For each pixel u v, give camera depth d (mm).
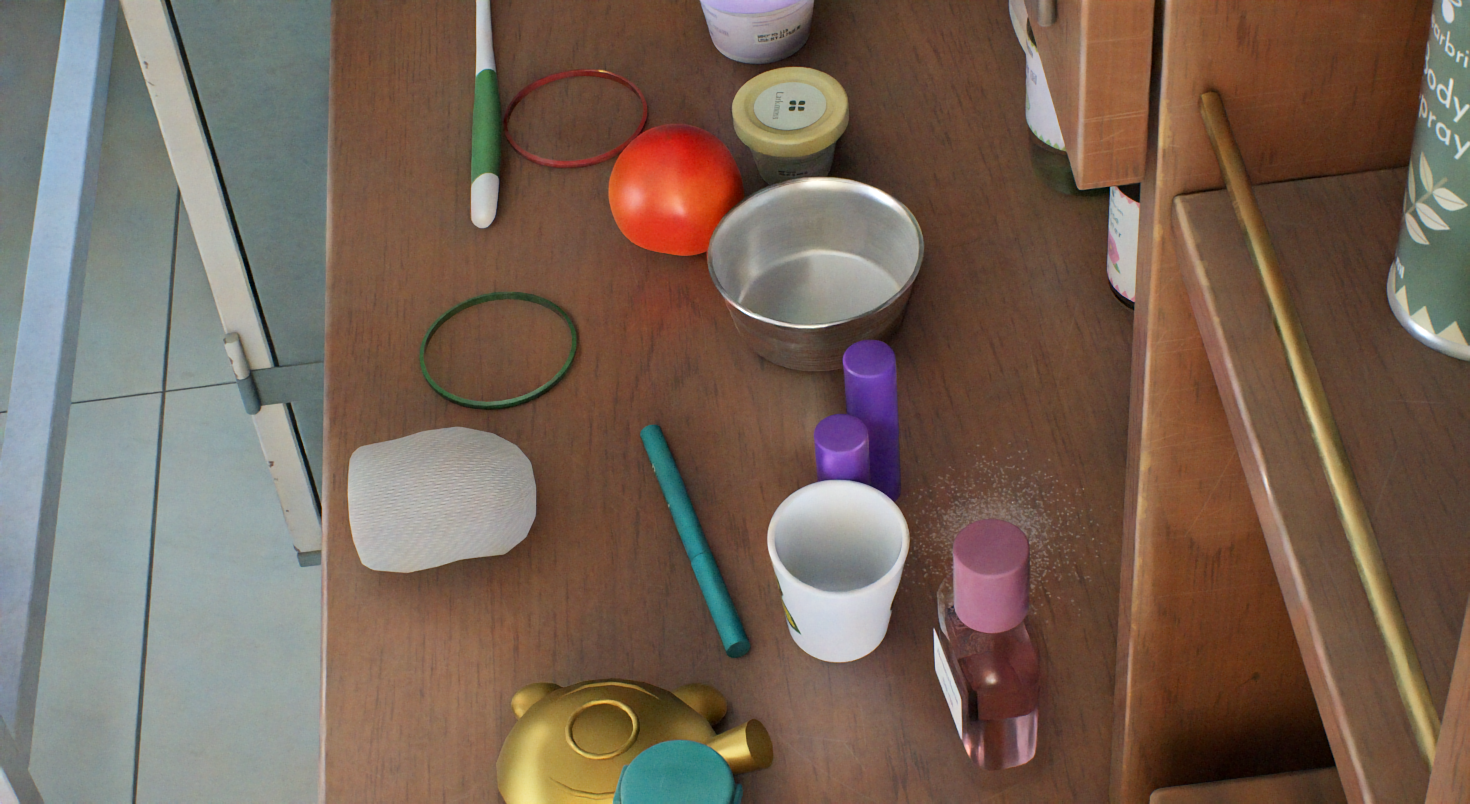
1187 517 753
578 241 1101
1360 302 625
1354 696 547
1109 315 1045
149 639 1938
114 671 1920
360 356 1065
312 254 1632
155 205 2276
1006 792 893
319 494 1800
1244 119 641
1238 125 642
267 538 1998
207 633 1938
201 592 1966
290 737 1865
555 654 951
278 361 1701
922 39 1174
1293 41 624
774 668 938
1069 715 913
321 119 1552
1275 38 623
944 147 1123
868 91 1152
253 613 1947
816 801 897
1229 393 615
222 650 1925
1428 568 568
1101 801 888
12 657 1658
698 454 1012
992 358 1034
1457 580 565
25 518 1739
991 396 1020
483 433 974
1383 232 641
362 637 964
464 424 1034
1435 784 458
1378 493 584
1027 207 1093
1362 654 554
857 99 1149
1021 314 1050
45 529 1747
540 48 1193
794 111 1092
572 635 956
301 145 1566
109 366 2142
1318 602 564
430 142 1154
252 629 1937
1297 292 629
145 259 2228
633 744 881
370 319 1079
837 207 1069
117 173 2310
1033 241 1078
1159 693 817
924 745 909
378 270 1099
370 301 1087
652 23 1198
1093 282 1059
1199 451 732
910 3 1192
